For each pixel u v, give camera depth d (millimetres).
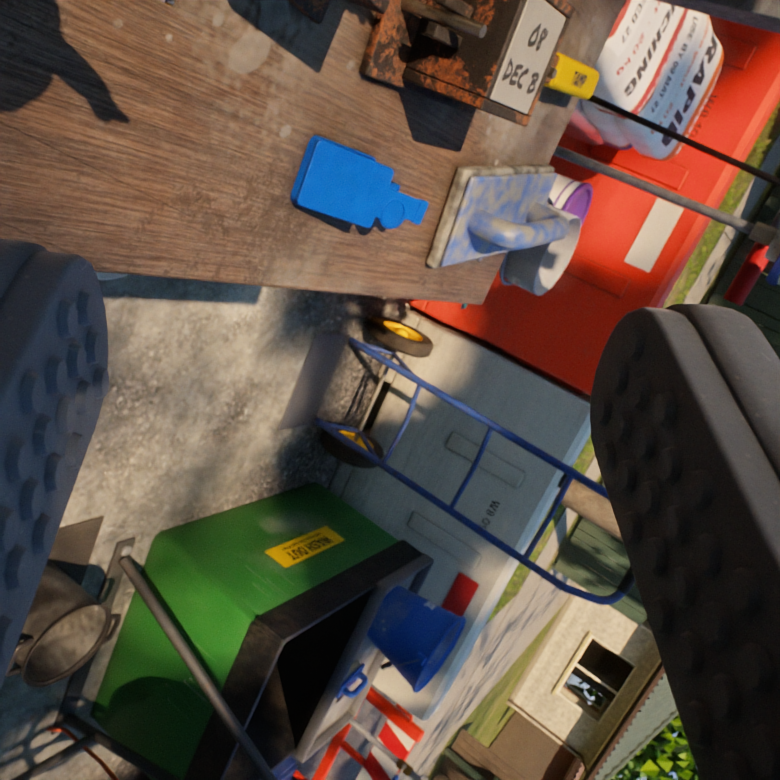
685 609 54
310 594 2154
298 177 500
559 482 2635
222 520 2325
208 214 453
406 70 523
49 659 1766
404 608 2429
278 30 424
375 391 2572
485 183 695
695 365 58
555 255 1656
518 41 494
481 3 486
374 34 486
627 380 67
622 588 2156
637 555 62
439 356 2673
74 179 367
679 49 1712
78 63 339
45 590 1679
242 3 395
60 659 1774
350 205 525
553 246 1655
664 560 58
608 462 68
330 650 2887
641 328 64
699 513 53
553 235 760
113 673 2277
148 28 359
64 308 55
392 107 550
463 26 467
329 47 465
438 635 2346
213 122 420
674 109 1846
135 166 392
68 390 58
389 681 3022
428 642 2340
